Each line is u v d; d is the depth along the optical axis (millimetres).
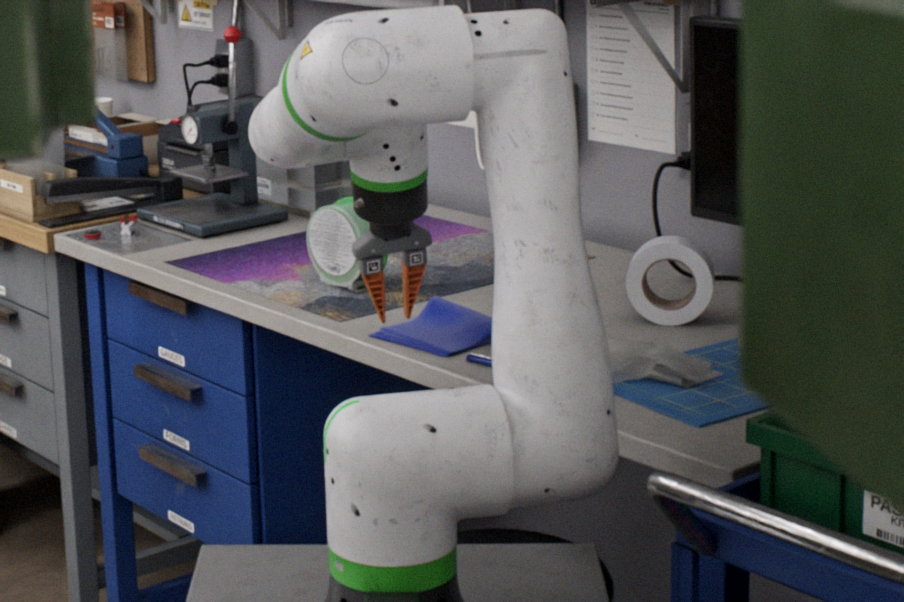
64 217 3302
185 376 2967
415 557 1781
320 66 1815
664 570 2921
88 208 3381
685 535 1740
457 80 1818
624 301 2568
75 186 3277
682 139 2698
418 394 1824
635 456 2030
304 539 2902
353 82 1807
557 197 1825
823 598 1645
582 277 1824
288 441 2859
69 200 3285
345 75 1806
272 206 3226
